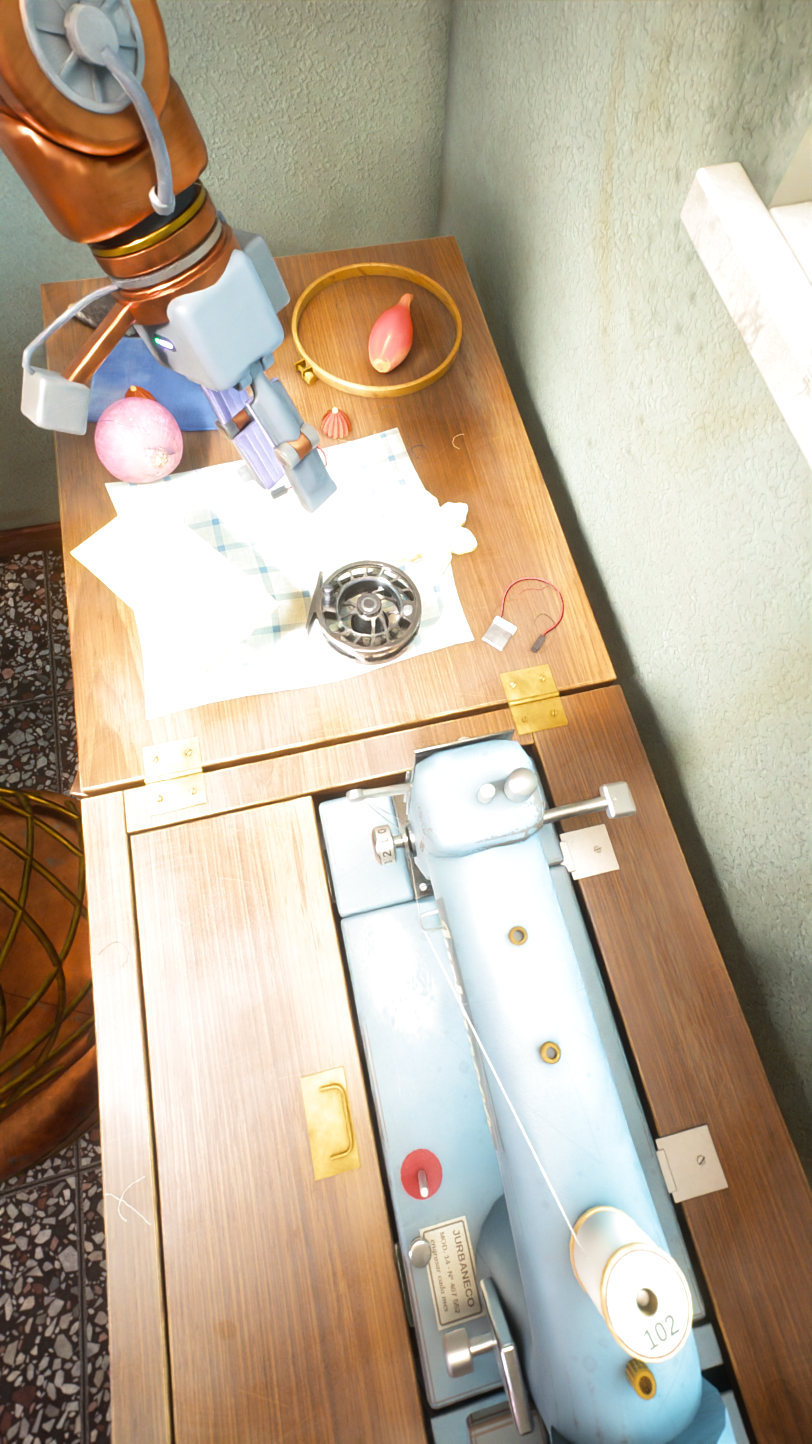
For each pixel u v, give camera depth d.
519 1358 0.356
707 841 0.633
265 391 0.399
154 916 0.524
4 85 0.271
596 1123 0.309
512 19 0.692
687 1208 0.471
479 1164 0.469
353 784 0.571
